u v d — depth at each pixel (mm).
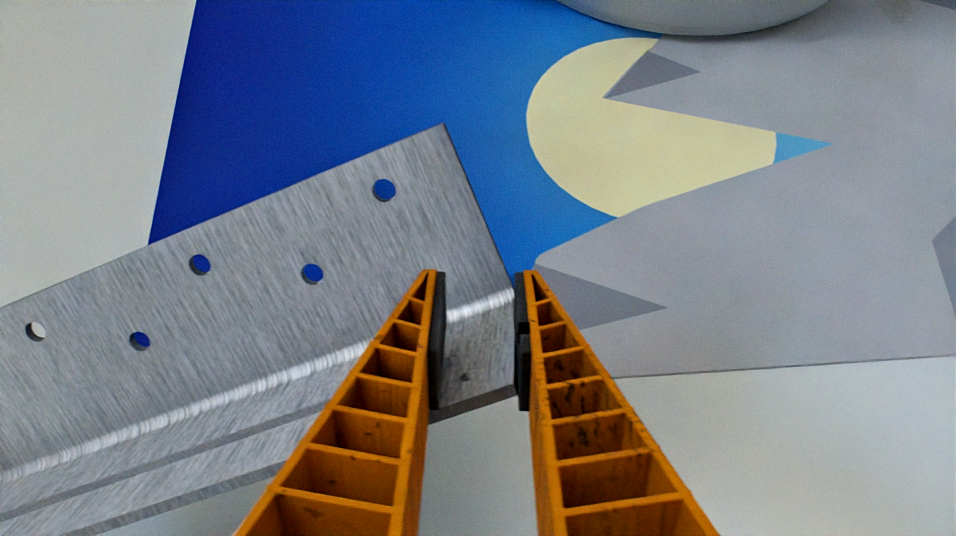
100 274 189
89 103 364
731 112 350
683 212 321
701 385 282
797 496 260
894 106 351
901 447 268
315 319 189
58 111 362
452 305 185
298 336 191
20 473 210
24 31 392
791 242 312
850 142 340
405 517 99
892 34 377
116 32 390
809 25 381
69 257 317
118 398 201
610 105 354
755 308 296
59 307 193
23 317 195
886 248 310
